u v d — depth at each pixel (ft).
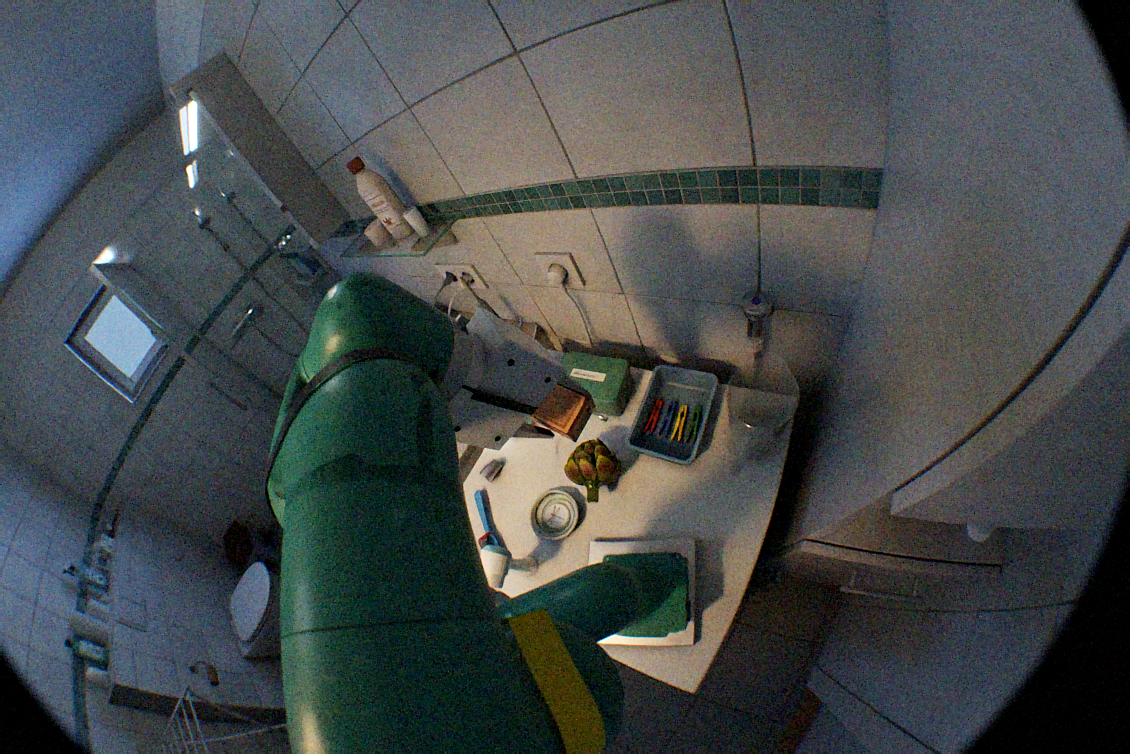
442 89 1.575
